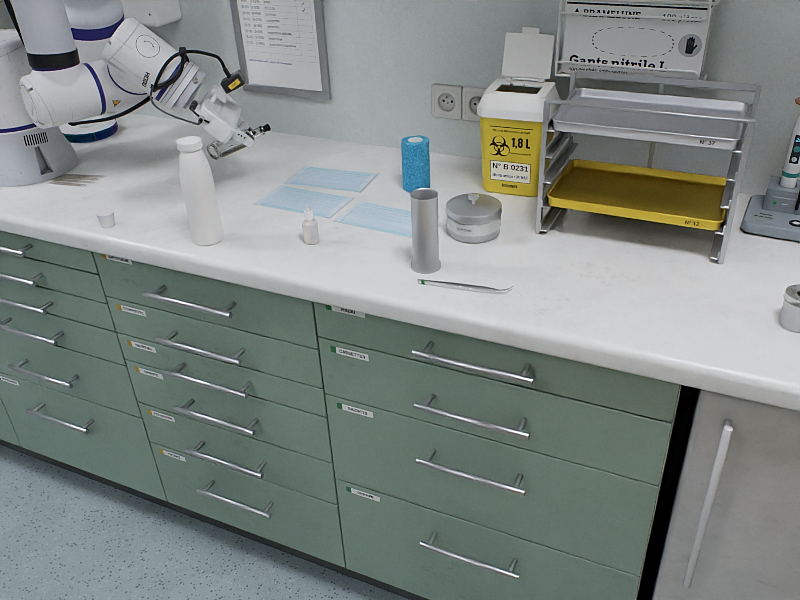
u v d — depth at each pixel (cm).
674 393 104.9
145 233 136.9
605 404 111.0
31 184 158.8
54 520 194.4
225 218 141.0
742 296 111.4
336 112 170.7
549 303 111.8
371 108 166.3
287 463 152.9
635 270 119.0
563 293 114.0
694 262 120.4
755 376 95.8
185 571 179.3
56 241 142.5
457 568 146.9
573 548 129.9
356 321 124.0
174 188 154.0
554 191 130.1
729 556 117.6
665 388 105.2
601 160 150.1
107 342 158.0
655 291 113.5
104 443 180.8
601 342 103.1
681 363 99.0
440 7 148.0
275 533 168.8
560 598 138.3
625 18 127.8
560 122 118.0
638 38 128.6
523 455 123.5
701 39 124.5
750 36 127.8
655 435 110.1
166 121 190.8
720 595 122.7
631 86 140.3
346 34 159.6
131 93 145.1
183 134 181.9
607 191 130.5
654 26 126.6
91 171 163.7
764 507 110.0
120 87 143.9
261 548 184.2
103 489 203.1
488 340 110.4
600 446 115.6
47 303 158.1
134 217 142.9
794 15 123.5
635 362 101.5
